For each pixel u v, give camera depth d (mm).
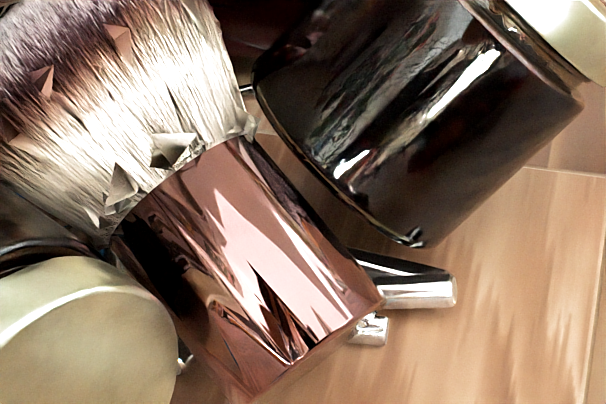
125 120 345
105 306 314
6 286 304
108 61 344
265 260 343
